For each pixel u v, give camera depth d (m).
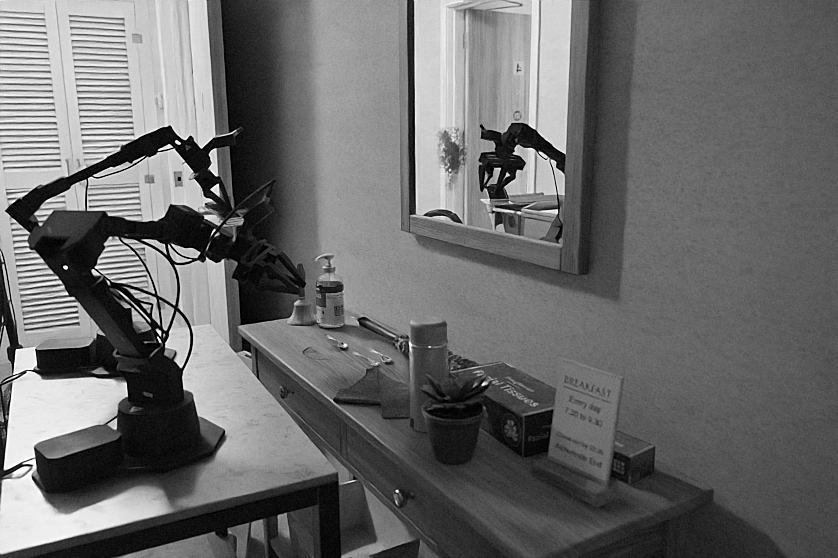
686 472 1.088
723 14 0.945
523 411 1.120
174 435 1.180
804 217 0.882
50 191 1.490
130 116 4.143
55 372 1.589
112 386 1.510
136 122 4.149
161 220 1.210
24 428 1.304
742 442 0.996
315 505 1.143
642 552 1.024
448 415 1.070
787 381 0.927
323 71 2.073
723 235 0.984
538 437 1.125
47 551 0.949
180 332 1.898
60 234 0.981
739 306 0.975
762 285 0.942
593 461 1.003
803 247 0.887
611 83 1.127
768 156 0.913
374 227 1.904
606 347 1.205
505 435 1.153
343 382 1.450
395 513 1.226
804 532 0.930
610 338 1.194
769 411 0.954
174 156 3.934
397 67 1.701
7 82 3.792
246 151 2.788
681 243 1.046
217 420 1.333
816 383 0.893
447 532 1.076
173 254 4.235
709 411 1.038
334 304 1.813
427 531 1.131
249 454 1.195
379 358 1.596
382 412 1.290
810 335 0.893
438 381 1.193
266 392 1.470
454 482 1.044
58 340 1.653
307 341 1.724
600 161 1.167
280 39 2.338
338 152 2.048
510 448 1.144
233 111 2.875
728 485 1.024
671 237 1.061
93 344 1.650
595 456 1.000
